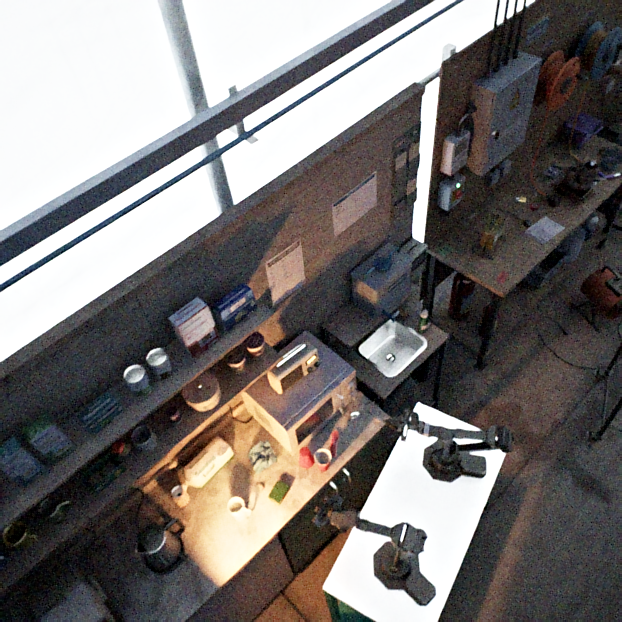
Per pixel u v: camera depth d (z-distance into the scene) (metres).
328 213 2.649
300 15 2.445
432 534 2.650
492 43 2.846
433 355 3.763
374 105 3.118
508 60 3.030
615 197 4.581
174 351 2.336
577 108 4.173
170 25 1.989
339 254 2.911
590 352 4.122
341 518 2.342
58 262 2.272
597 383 3.976
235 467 2.865
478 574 3.320
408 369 3.224
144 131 2.222
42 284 2.276
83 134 2.059
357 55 2.819
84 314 1.995
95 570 2.632
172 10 1.949
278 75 2.058
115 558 2.656
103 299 2.029
